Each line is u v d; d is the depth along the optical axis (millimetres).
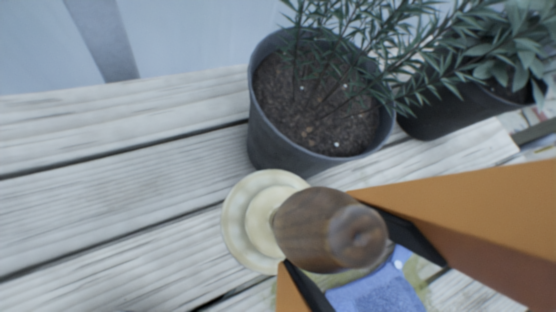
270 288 307
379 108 283
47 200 277
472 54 303
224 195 330
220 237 311
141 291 271
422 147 453
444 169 449
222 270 299
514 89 307
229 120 368
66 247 267
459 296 371
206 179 331
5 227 260
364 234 50
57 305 250
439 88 361
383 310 308
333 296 311
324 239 50
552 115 1619
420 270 369
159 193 309
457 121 381
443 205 51
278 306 67
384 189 71
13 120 295
